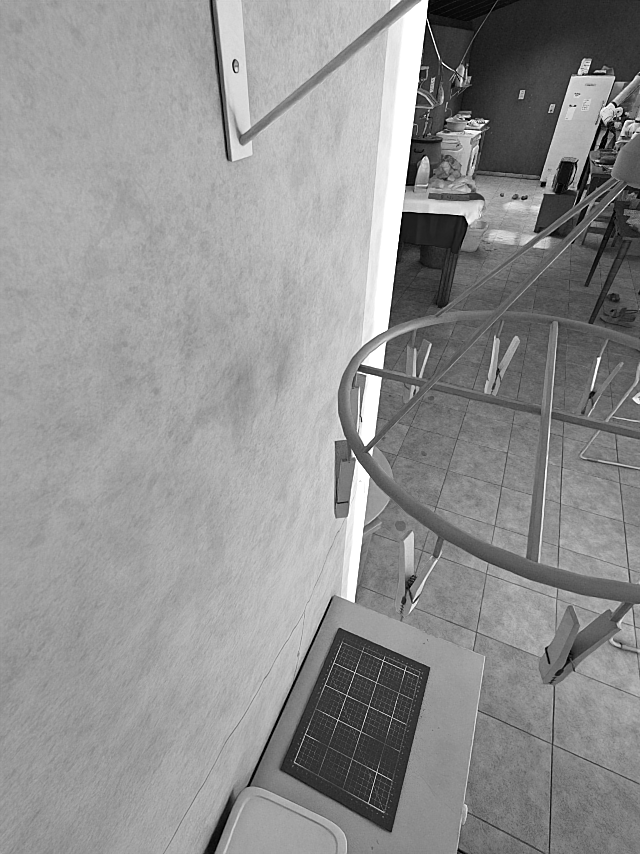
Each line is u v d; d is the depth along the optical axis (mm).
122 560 323
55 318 223
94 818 385
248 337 402
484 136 8301
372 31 248
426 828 808
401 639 1061
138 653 377
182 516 382
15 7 174
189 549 408
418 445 2749
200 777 601
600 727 1620
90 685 329
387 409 3020
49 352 225
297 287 468
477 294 4457
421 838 798
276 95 344
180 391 332
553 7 7039
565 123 7279
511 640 1849
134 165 242
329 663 1015
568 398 3140
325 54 395
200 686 517
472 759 1541
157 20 232
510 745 1573
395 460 2646
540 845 1382
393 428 2870
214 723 594
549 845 1384
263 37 312
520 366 3450
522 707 1663
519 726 1617
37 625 267
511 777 1506
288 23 334
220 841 714
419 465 2616
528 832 1404
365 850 786
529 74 7580
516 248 5494
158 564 368
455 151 5977
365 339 772
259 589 615
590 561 2140
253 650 664
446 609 1947
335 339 626
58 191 208
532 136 8029
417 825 811
